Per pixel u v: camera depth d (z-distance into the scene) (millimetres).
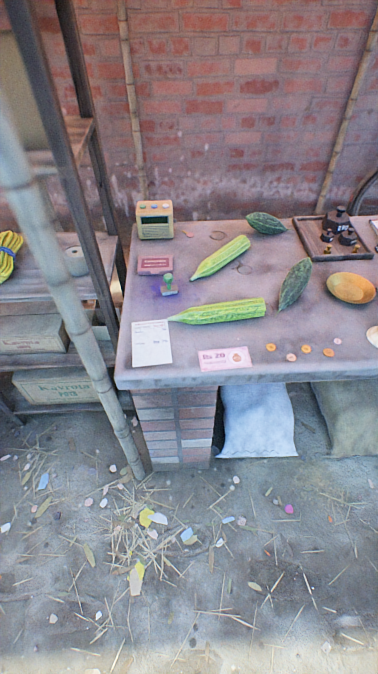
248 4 1544
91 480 1428
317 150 2068
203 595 1173
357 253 1061
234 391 1466
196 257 1088
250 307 869
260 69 1736
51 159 693
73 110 1839
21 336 1170
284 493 1389
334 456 1444
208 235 1171
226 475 1438
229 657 1071
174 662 1064
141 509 1350
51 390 1412
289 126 1954
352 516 1329
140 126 1917
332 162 2065
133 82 1698
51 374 1354
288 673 1047
